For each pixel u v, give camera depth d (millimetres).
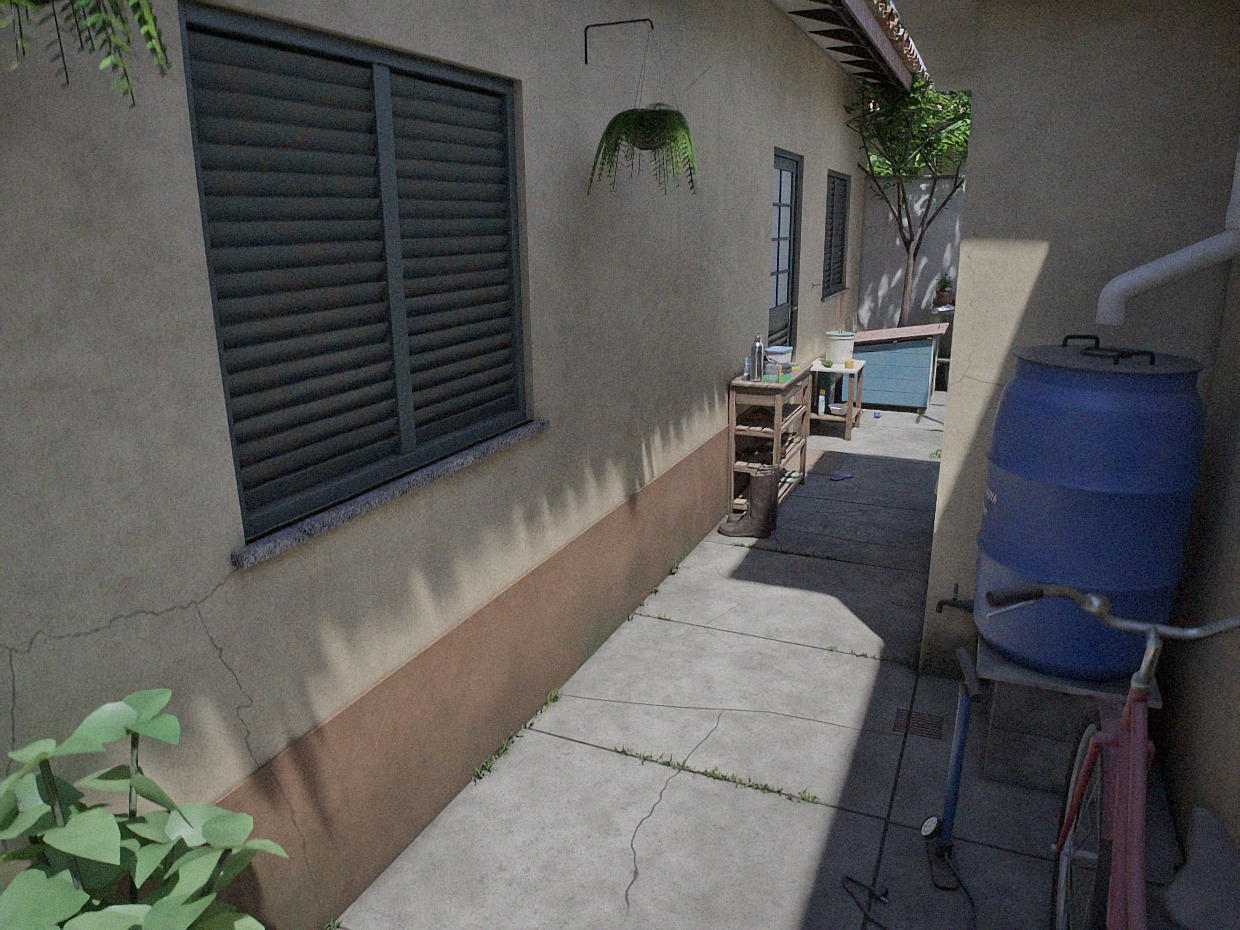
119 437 1411
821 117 6310
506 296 2622
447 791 2467
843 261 7970
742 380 4748
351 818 2069
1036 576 2314
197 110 1543
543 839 2338
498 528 2609
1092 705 2364
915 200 8359
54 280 1276
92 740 1133
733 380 4750
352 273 1974
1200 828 989
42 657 1318
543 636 2940
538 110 2559
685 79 3656
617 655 3350
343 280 1958
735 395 4729
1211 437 2467
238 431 1714
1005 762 2516
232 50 1586
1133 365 2162
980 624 2565
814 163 6235
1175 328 2541
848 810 2444
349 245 1944
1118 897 1396
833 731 2826
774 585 3976
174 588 1545
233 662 1693
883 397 7524
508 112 2461
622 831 2368
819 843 2306
